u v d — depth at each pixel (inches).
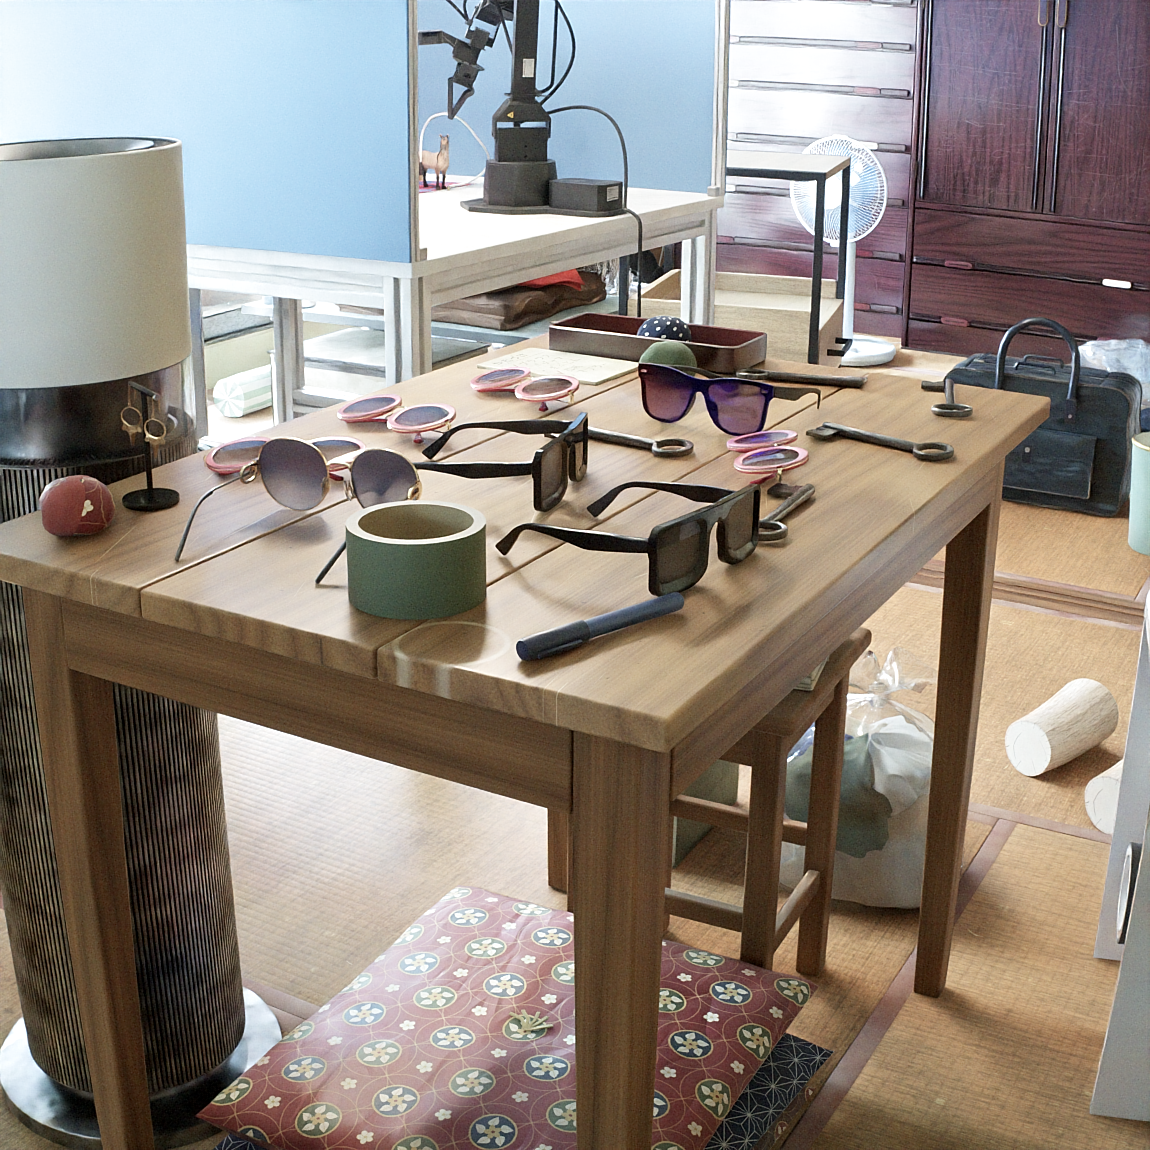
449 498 49.84
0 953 74.15
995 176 194.78
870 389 64.32
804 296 158.19
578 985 40.25
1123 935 65.42
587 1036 40.63
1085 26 183.36
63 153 56.61
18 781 57.27
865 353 196.63
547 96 107.01
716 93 116.52
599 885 38.93
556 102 124.44
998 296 199.28
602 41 120.81
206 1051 63.01
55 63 96.49
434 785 91.82
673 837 82.64
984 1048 68.23
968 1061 67.37
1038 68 187.86
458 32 127.05
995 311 200.07
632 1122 41.11
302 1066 56.45
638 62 119.82
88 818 48.60
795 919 69.07
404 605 40.08
